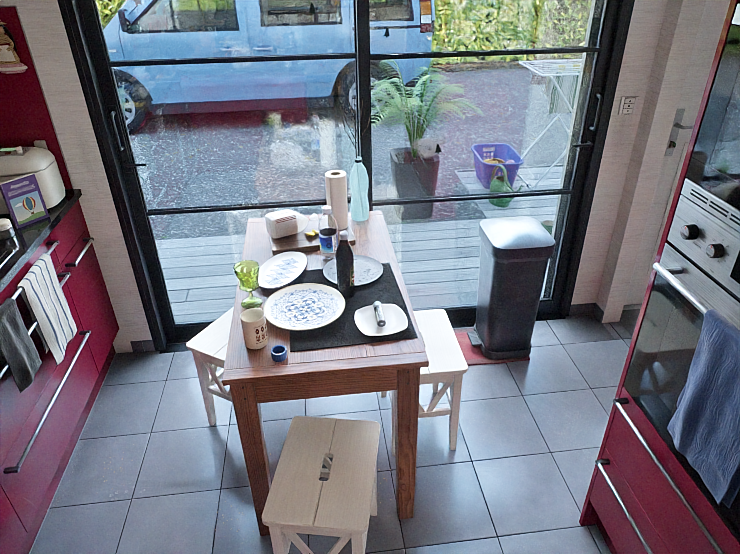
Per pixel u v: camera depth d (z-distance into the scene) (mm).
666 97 2403
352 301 1876
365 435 1781
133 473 2210
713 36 2422
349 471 1662
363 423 1825
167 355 2835
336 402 2535
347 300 1882
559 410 2477
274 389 1628
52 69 2137
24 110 2195
